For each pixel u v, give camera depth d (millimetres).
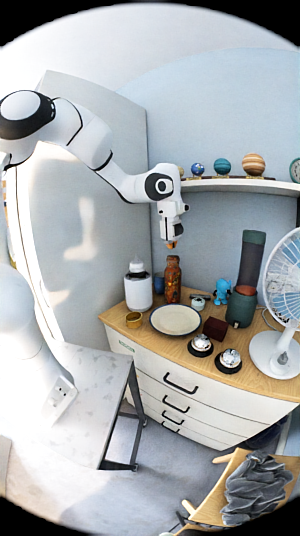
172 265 628
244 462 215
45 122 148
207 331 476
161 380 510
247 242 421
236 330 491
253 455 226
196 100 458
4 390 261
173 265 628
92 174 515
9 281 168
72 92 294
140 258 857
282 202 452
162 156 699
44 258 447
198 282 818
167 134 630
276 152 383
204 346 405
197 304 625
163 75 446
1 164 155
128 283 597
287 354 303
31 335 244
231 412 345
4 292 156
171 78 440
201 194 660
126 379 401
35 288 851
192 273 825
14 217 718
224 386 336
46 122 150
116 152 569
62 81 233
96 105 399
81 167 470
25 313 186
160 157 707
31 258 672
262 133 379
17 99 74
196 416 466
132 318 600
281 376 263
